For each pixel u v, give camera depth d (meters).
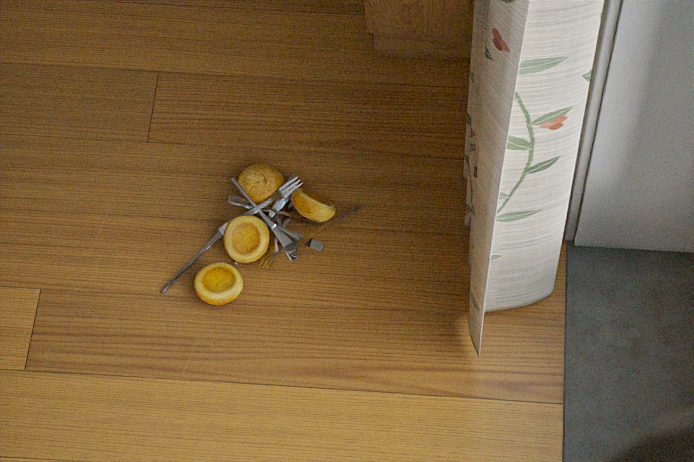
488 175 2.074
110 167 2.692
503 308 2.517
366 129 2.714
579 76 1.987
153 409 2.485
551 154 2.134
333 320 2.547
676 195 2.428
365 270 2.588
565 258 2.588
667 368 2.490
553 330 2.529
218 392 2.495
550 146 2.114
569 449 2.432
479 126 2.189
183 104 2.748
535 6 1.845
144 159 2.698
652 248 2.582
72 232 2.636
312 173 2.676
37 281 2.595
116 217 2.647
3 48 2.812
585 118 2.300
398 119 2.721
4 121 2.741
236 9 2.839
